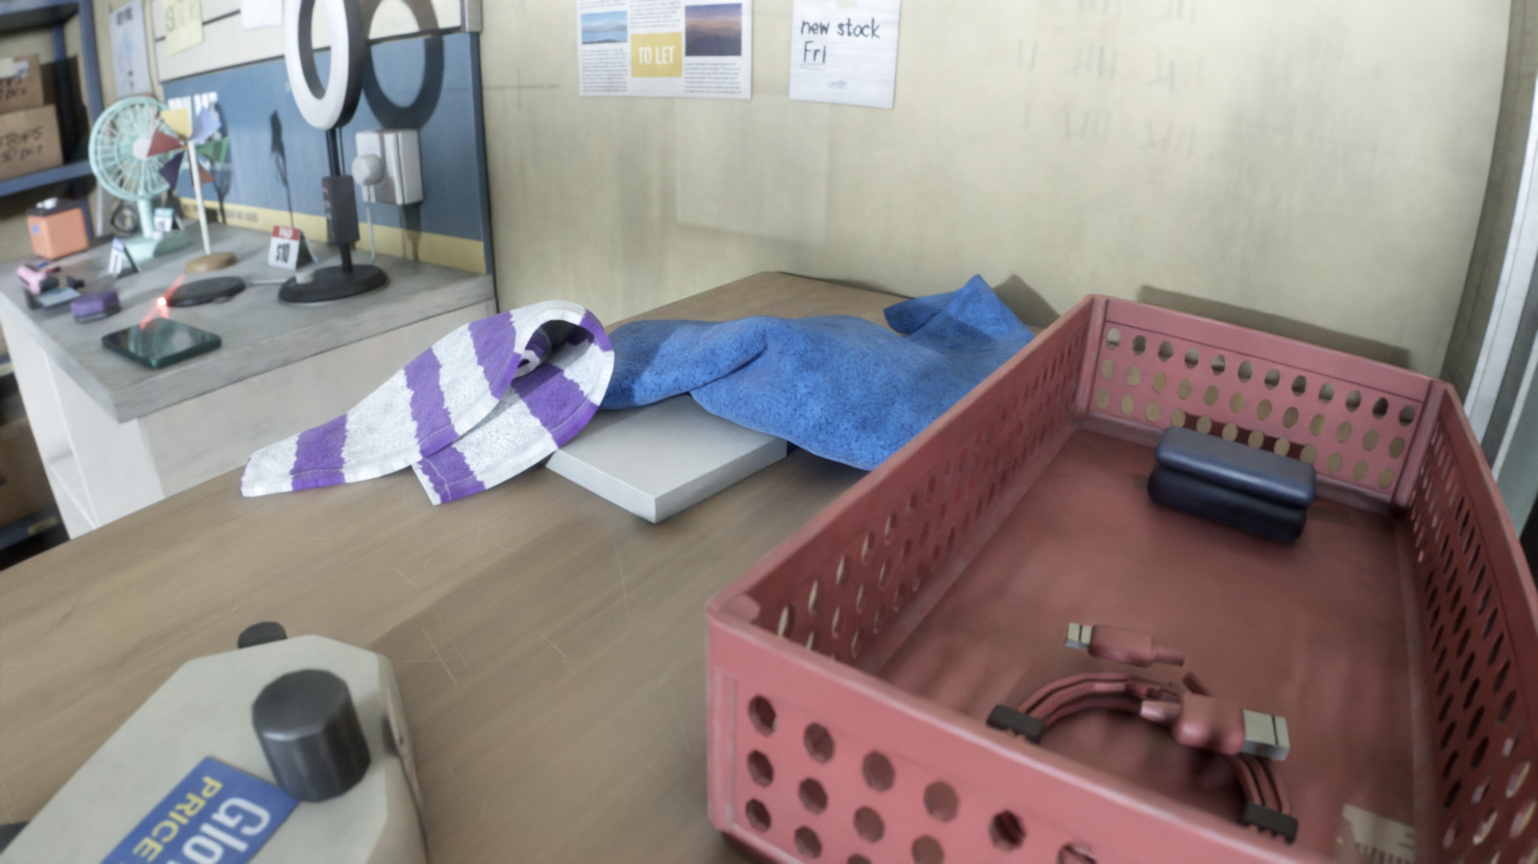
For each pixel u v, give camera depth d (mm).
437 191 910
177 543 298
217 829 145
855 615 219
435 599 273
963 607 267
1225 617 257
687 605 274
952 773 132
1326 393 465
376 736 173
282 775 152
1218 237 476
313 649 199
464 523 318
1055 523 315
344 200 831
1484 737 151
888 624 244
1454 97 355
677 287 767
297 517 319
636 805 198
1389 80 377
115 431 1030
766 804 169
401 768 172
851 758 148
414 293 845
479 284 905
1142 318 361
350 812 154
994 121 539
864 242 636
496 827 190
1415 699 211
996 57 520
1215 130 453
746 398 356
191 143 934
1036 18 494
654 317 557
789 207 664
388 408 397
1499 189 332
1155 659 221
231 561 288
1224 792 190
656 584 284
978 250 582
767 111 643
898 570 237
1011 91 523
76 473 1296
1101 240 525
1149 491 324
